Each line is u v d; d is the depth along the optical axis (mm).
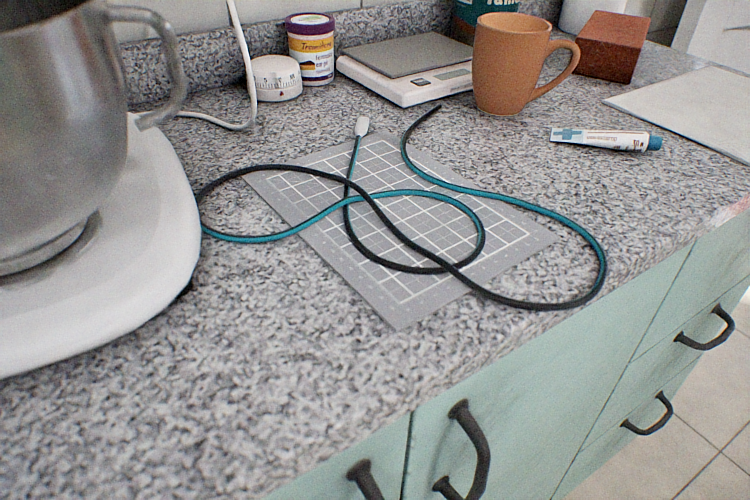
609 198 470
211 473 257
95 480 251
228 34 623
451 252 397
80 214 287
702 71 751
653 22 1161
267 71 594
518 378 440
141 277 322
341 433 284
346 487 364
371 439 342
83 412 281
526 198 466
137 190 394
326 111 603
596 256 402
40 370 302
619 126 595
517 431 532
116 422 277
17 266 306
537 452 639
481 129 576
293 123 575
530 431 562
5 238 255
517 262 392
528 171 505
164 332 329
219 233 404
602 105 642
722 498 1107
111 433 272
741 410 1289
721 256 621
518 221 432
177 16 598
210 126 565
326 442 280
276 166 484
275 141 540
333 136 552
